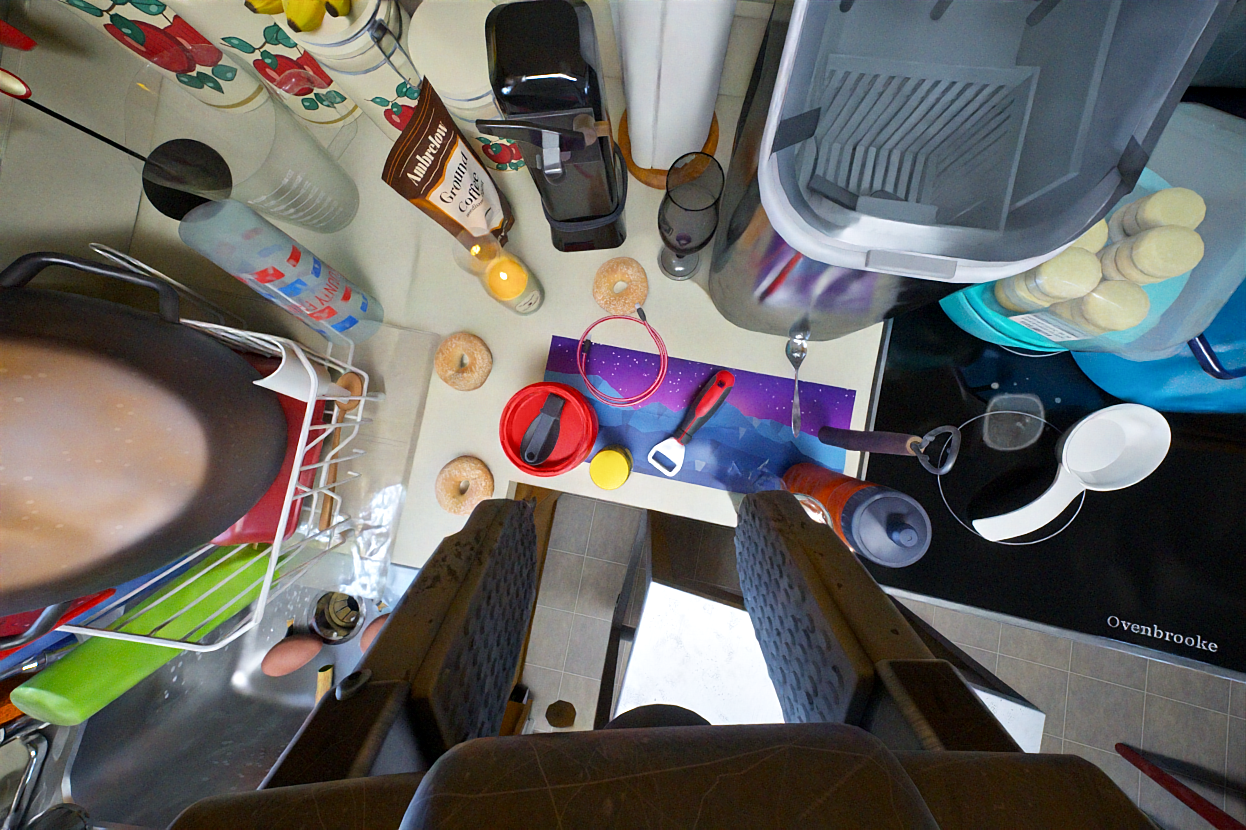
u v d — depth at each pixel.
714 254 0.473
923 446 0.337
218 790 0.574
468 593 0.065
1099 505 0.489
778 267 0.313
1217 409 0.438
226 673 0.689
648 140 0.461
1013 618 0.489
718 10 0.328
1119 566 0.486
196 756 0.611
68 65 0.498
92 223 0.529
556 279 0.536
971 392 0.501
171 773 0.588
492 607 0.073
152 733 0.606
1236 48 0.341
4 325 0.311
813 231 0.256
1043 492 0.493
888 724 0.051
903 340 0.507
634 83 0.394
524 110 0.323
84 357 0.328
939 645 0.607
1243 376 0.370
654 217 0.533
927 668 0.052
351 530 0.520
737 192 0.363
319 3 0.378
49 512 0.325
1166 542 0.485
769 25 0.375
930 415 0.502
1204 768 1.315
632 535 1.420
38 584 0.329
